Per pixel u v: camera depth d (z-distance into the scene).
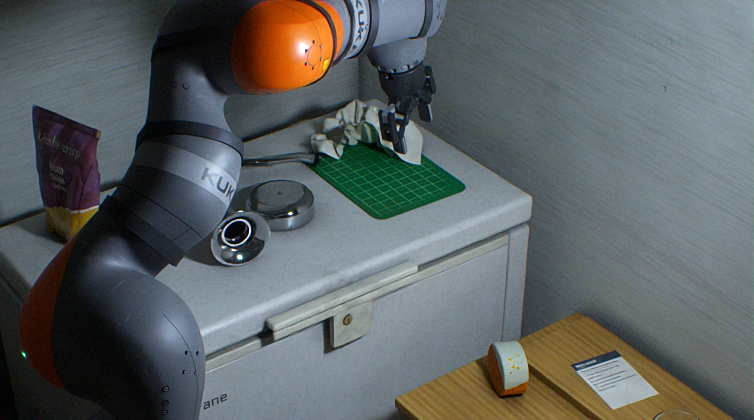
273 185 2.615
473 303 2.715
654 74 2.341
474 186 2.688
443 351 2.735
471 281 2.678
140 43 2.768
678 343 2.545
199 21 1.717
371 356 2.614
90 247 1.661
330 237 2.548
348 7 1.852
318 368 2.543
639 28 2.330
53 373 1.652
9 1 2.547
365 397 2.664
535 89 2.633
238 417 2.482
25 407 2.770
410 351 2.674
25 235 2.577
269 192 2.594
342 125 2.845
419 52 2.116
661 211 2.455
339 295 2.442
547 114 2.630
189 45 1.721
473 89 2.802
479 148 2.860
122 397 1.628
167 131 1.675
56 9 2.615
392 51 2.093
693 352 2.517
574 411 2.503
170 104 1.699
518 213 2.653
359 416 2.682
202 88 1.725
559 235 2.737
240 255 2.474
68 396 2.466
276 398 2.516
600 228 2.620
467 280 2.669
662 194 2.436
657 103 2.362
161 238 1.676
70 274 1.650
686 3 2.214
